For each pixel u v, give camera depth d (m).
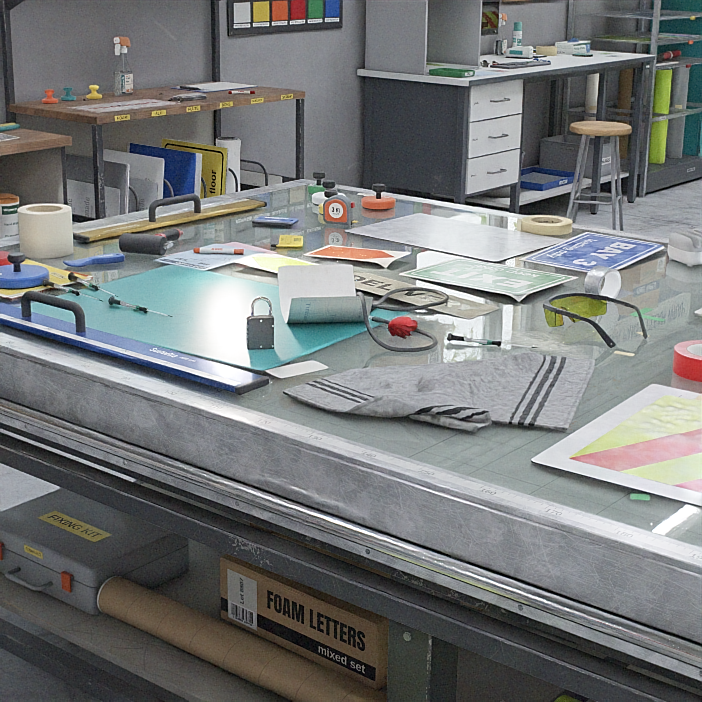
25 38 5.356
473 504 1.772
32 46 5.390
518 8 8.112
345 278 2.646
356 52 6.994
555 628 1.808
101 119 5.014
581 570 1.686
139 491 2.162
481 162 6.883
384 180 7.133
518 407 2.076
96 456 2.220
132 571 2.836
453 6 7.141
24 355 2.319
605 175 8.207
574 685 1.677
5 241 3.121
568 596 1.710
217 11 6.084
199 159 5.543
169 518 2.101
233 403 2.119
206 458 2.083
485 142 6.875
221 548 2.039
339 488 1.918
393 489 1.854
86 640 2.688
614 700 1.644
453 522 1.799
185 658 2.628
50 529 2.921
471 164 6.814
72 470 2.241
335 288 2.634
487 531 1.766
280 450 1.976
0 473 4.105
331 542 1.921
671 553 1.610
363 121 7.155
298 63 6.658
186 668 2.593
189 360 2.244
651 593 1.629
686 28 9.289
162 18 5.901
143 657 2.629
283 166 6.724
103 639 2.693
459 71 6.812
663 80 8.738
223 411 2.055
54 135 4.808
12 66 5.274
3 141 4.659
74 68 5.577
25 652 2.712
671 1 9.313
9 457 2.337
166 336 2.421
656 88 8.778
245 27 6.299
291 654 2.495
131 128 5.845
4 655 3.088
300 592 2.604
